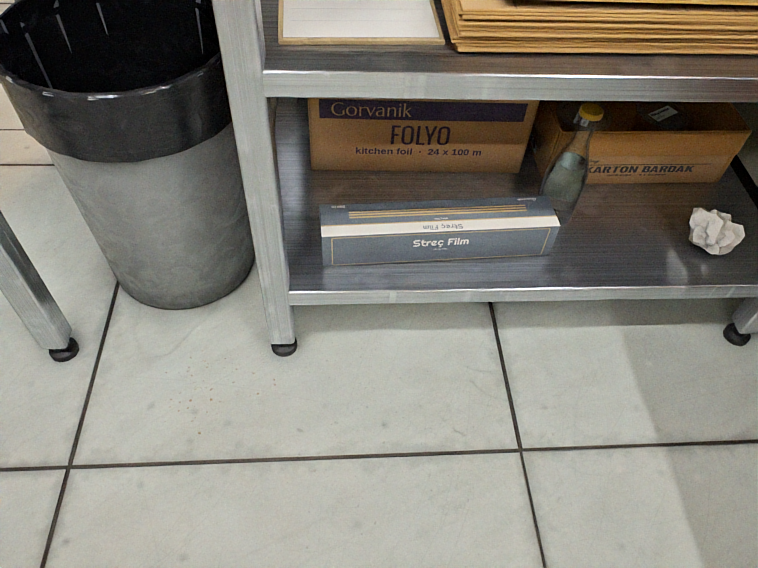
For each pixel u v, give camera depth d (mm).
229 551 746
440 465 829
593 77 580
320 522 773
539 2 574
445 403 887
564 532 782
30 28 754
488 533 776
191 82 666
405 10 624
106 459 808
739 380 939
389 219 814
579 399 903
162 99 656
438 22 614
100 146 678
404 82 571
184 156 736
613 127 1061
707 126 1011
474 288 827
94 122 652
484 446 849
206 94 693
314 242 863
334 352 930
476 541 770
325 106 865
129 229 805
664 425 885
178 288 915
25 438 820
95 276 994
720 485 833
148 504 775
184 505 777
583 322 992
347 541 761
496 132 913
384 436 850
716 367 952
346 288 815
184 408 859
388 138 911
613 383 924
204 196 802
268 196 670
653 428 881
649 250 890
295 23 597
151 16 833
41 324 823
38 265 1002
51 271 995
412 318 978
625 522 795
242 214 906
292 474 809
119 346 916
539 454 846
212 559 739
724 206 958
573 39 591
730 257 890
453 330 968
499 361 937
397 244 817
